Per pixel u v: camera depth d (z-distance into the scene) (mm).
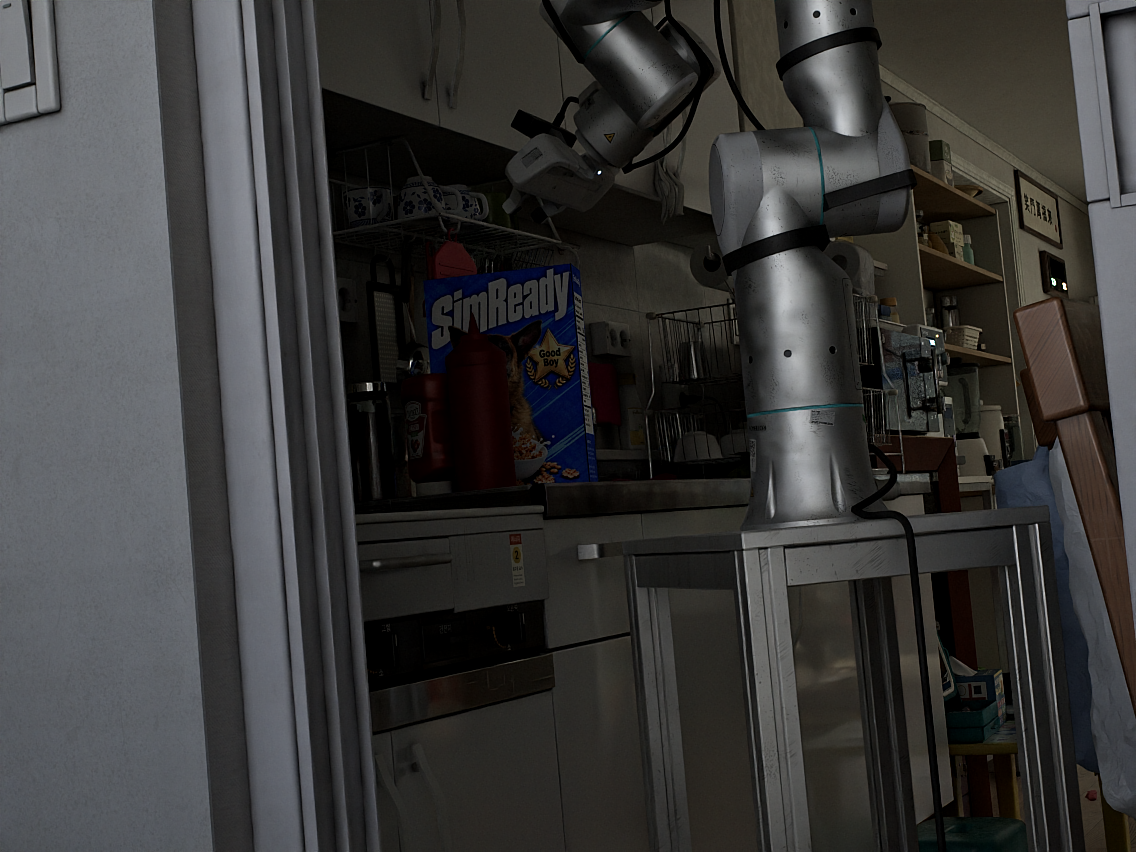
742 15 3900
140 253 1268
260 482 1266
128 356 1271
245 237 1277
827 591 3011
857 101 1793
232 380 1280
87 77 1296
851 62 1796
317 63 1351
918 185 5348
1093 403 1333
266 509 1262
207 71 1297
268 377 1270
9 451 1325
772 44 4062
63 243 1303
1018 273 7485
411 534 1825
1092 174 1002
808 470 1745
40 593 1306
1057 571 2026
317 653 1286
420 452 2231
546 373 2341
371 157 2803
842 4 1801
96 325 1286
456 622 1904
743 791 2578
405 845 1711
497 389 2195
